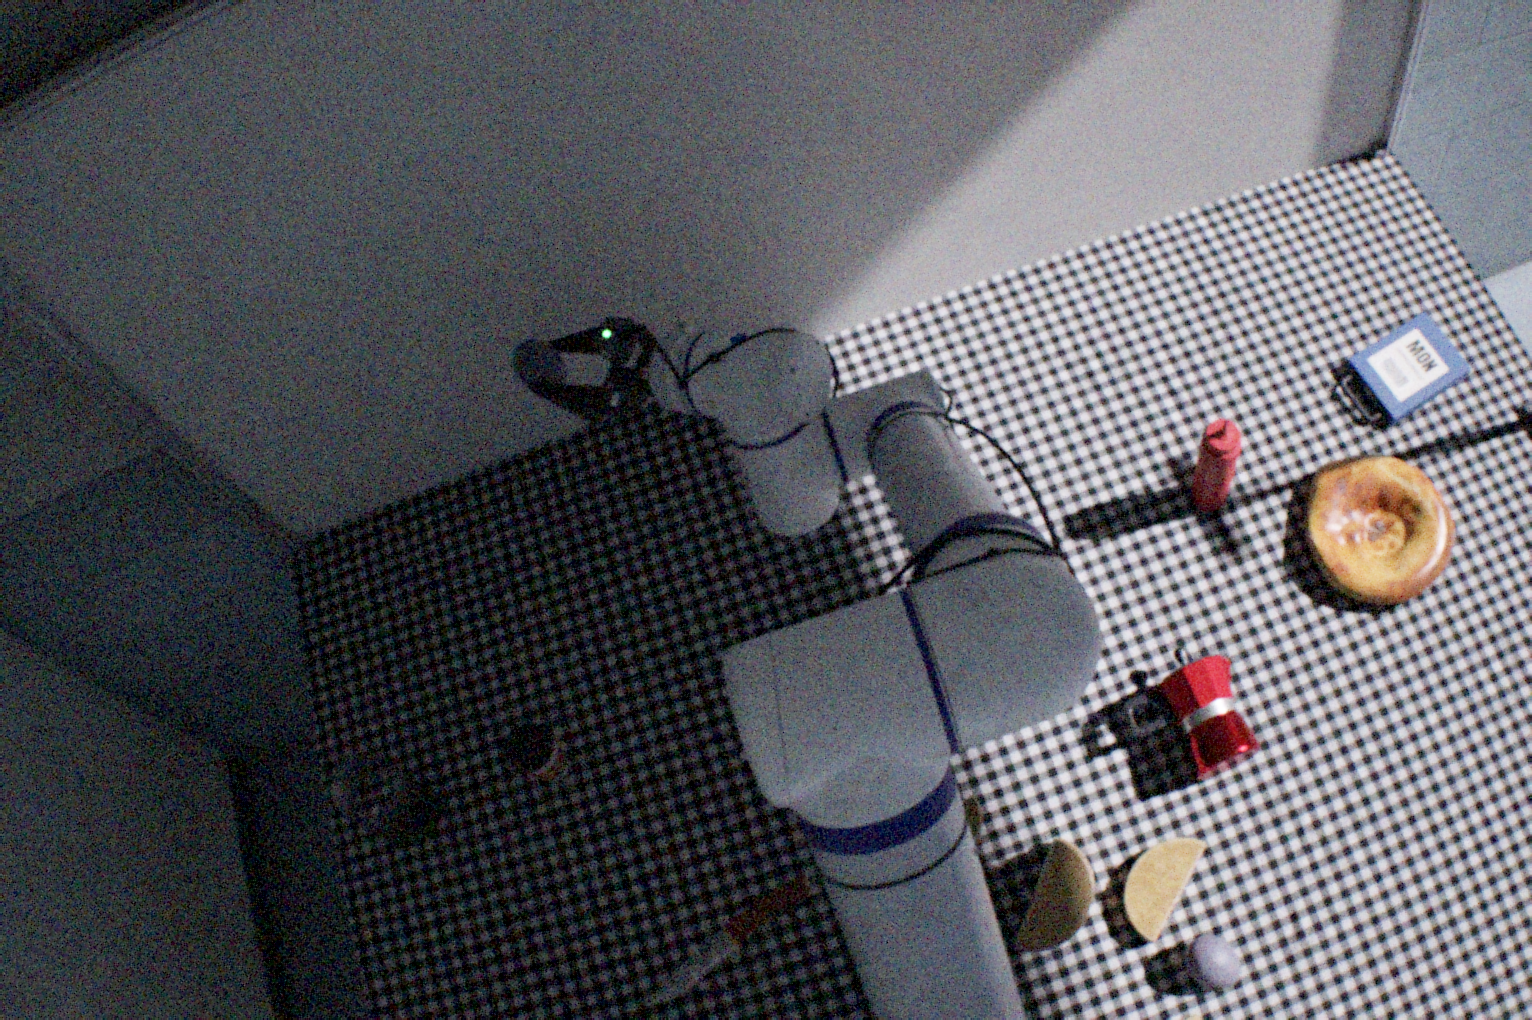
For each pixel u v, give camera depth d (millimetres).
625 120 1443
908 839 984
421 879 1700
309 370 1644
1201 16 1531
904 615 965
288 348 1594
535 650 1812
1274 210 1875
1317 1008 1394
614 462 1915
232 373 1597
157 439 1625
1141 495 1727
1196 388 1776
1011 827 1577
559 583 1849
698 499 1861
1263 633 1610
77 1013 1840
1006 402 1828
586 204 1544
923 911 1007
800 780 961
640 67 1379
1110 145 1720
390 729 1805
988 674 939
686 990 1569
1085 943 1495
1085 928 1503
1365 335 1755
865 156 1612
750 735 951
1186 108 1689
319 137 1318
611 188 1533
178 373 1560
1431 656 1543
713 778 1683
